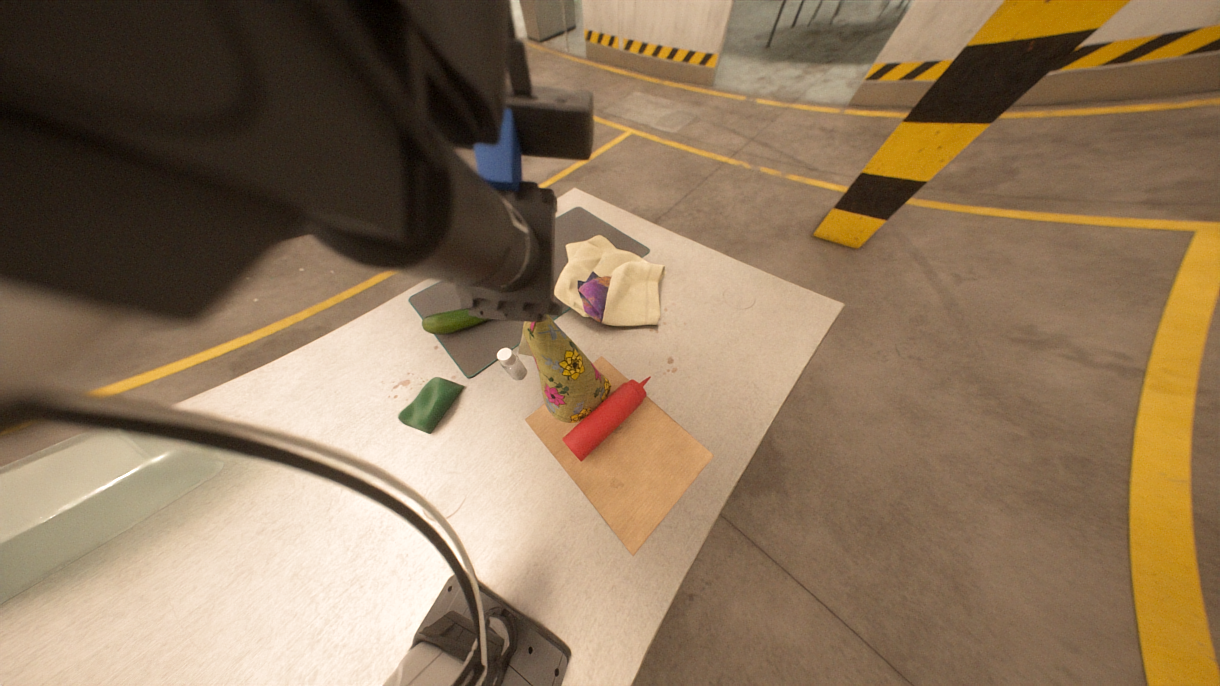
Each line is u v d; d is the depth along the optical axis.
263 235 0.057
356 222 0.064
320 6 0.053
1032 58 1.315
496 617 0.351
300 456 0.117
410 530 0.429
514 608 0.375
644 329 0.606
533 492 0.445
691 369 0.549
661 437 0.477
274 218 0.058
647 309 0.629
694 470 0.447
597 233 0.791
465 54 0.092
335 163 0.059
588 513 0.426
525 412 0.518
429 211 0.093
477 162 0.174
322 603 0.397
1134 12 2.307
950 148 1.505
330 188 0.059
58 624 0.422
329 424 0.526
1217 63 2.313
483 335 0.616
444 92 0.093
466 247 0.107
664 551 0.397
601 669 0.345
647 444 0.472
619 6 3.737
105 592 0.431
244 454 0.106
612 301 0.615
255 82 0.050
